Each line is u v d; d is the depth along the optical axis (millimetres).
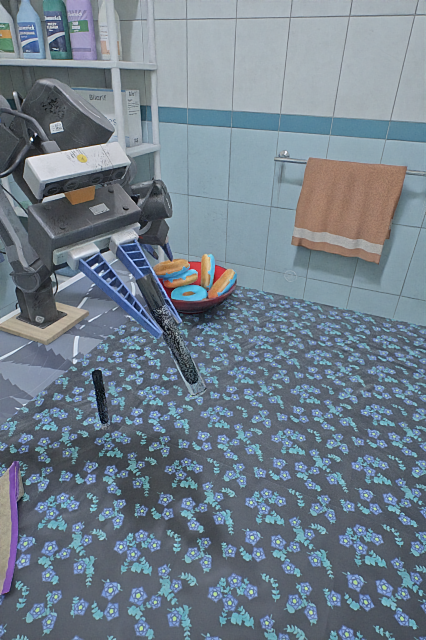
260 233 1831
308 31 1400
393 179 1432
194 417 727
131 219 399
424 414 749
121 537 537
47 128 368
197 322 1005
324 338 958
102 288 367
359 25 1337
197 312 1036
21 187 396
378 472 636
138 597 476
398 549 533
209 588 486
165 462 642
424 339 966
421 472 638
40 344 908
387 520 567
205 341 934
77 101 368
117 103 1490
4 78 1842
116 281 372
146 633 446
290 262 1841
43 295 920
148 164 1887
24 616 456
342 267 1756
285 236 1791
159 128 1781
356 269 1736
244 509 576
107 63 1430
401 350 924
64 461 638
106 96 1640
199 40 1549
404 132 1430
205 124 1693
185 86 1651
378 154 1495
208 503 582
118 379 811
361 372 851
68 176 336
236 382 813
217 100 1628
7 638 438
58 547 523
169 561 512
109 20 1359
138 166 1912
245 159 1697
